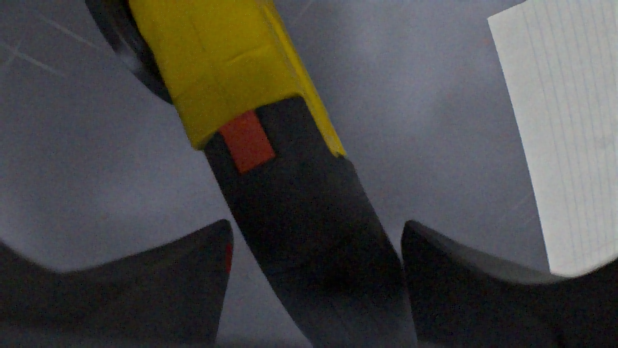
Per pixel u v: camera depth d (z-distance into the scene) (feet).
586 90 0.774
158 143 0.778
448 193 0.866
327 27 0.700
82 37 0.679
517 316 0.209
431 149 0.817
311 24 0.697
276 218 0.402
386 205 0.870
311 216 0.400
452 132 0.803
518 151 0.830
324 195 0.406
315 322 0.424
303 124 0.418
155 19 0.432
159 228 0.864
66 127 0.751
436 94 0.765
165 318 0.281
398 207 0.874
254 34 0.412
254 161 0.399
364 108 0.771
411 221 0.450
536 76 0.757
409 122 0.788
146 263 0.279
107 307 0.204
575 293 0.164
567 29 0.717
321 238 0.401
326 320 0.418
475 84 0.760
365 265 0.413
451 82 0.756
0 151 0.763
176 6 0.424
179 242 0.344
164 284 0.278
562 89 0.771
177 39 0.423
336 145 0.491
